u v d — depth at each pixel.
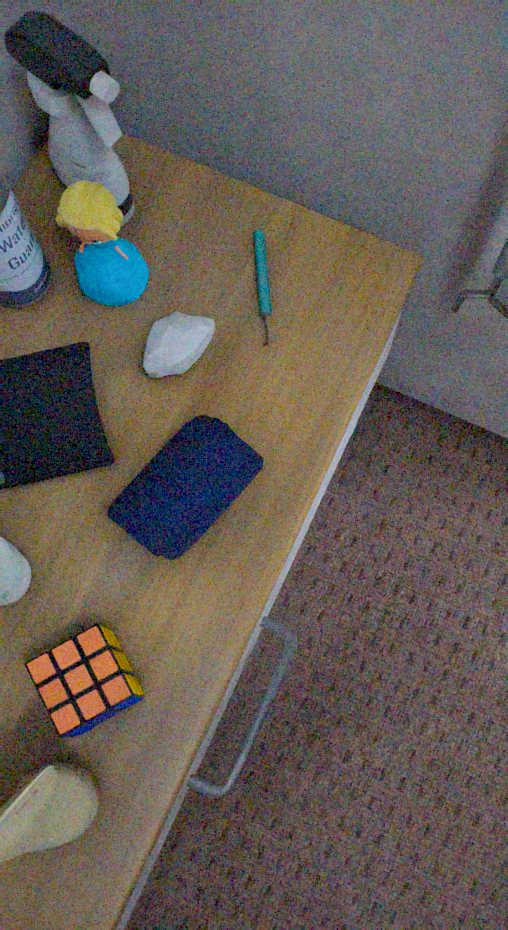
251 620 0.681
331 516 1.162
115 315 0.747
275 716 1.096
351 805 1.069
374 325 0.745
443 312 0.957
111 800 0.646
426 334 1.020
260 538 0.697
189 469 0.658
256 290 0.753
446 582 1.140
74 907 0.628
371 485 1.173
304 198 0.872
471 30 0.595
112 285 0.722
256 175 0.872
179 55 0.754
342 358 0.737
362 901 1.041
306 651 1.116
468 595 1.135
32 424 0.694
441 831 1.061
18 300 0.732
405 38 0.627
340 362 0.736
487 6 0.572
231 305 0.750
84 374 0.704
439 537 1.155
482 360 1.018
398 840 1.059
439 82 0.651
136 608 0.683
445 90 0.656
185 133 0.859
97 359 0.737
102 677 0.613
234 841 1.058
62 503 0.704
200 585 0.687
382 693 1.103
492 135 0.677
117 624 0.680
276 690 0.744
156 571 0.690
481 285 0.875
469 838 1.059
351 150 0.770
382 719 1.095
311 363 0.736
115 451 0.716
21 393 0.697
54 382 0.698
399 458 1.183
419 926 1.034
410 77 0.659
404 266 0.759
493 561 1.147
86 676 0.613
